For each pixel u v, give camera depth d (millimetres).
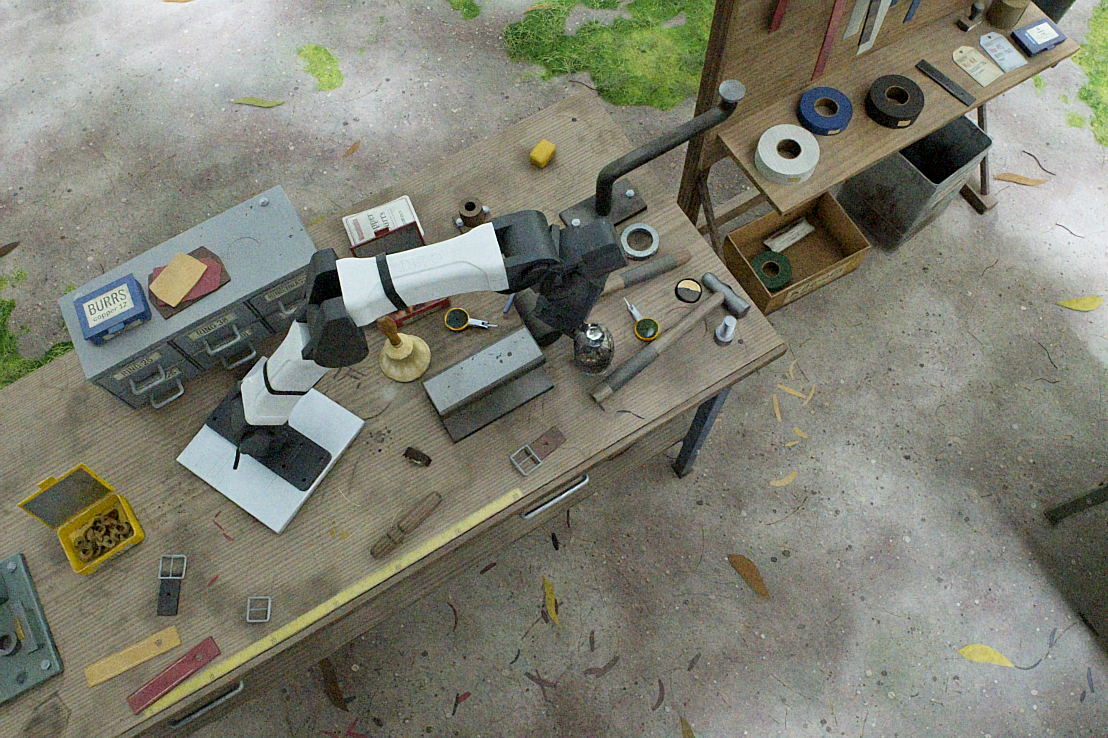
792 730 1842
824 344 2191
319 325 890
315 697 1881
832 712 1854
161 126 2491
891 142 1684
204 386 1288
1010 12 1750
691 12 2625
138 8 2683
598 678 1889
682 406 1265
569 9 2637
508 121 2477
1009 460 2065
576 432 1252
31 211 2388
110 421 1268
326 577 1177
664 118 2472
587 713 1862
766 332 1309
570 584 1968
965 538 1995
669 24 2608
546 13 2632
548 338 1280
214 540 1198
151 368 1209
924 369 2161
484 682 1890
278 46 2600
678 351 1299
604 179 1290
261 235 1230
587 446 1243
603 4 2643
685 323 1291
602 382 1260
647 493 2047
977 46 1780
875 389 2142
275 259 1214
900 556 1982
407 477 1229
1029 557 1974
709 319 1319
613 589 1962
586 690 1880
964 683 1870
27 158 2461
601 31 2601
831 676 1883
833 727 1842
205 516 1211
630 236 1378
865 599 1946
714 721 1852
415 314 1304
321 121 2486
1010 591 1945
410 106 2502
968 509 2021
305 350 947
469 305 1335
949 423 2104
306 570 1181
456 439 1237
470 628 1934
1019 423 2101
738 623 1930
